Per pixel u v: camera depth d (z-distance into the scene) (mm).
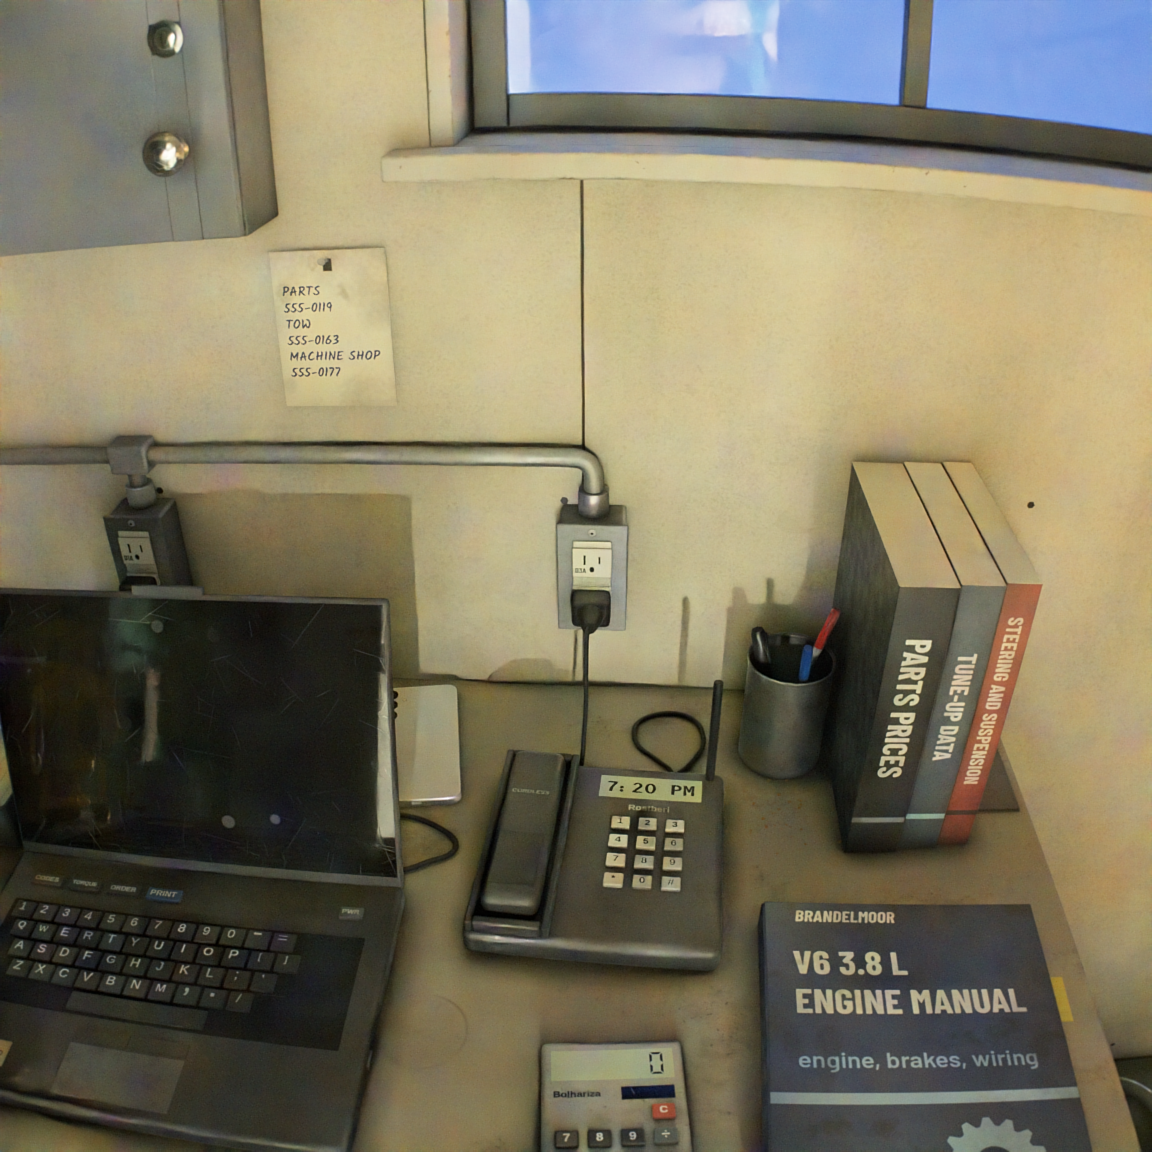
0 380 909
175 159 679
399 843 771
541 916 744
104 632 746
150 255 838
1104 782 1067
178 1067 628
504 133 839
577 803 848
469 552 971
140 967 698
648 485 921
